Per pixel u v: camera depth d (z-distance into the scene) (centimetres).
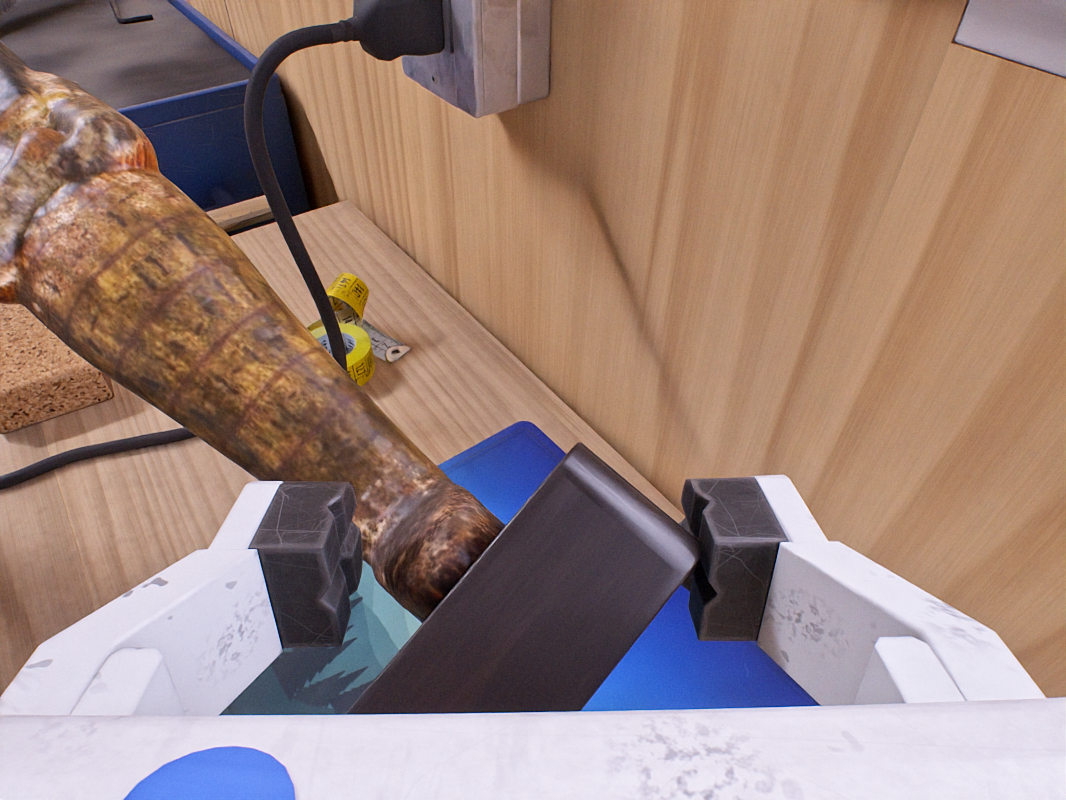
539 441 38.6
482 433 39.4
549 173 34.5
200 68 63.4
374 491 11.6
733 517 9.1
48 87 13.2
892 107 19.4
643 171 28.9
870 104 19.9
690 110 25.4
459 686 8.4
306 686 28.8
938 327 21.0
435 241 49.4
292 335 12.3
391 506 11.5
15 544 33.8
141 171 12.6
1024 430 20.1
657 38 25.3
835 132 21.1
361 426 11.9
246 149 61.5
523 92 30.8
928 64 18.1
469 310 49.5
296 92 60.8
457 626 8.6
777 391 27.8
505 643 8.5
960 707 5.6
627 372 36.1
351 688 28.8
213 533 34.4
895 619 7.4
